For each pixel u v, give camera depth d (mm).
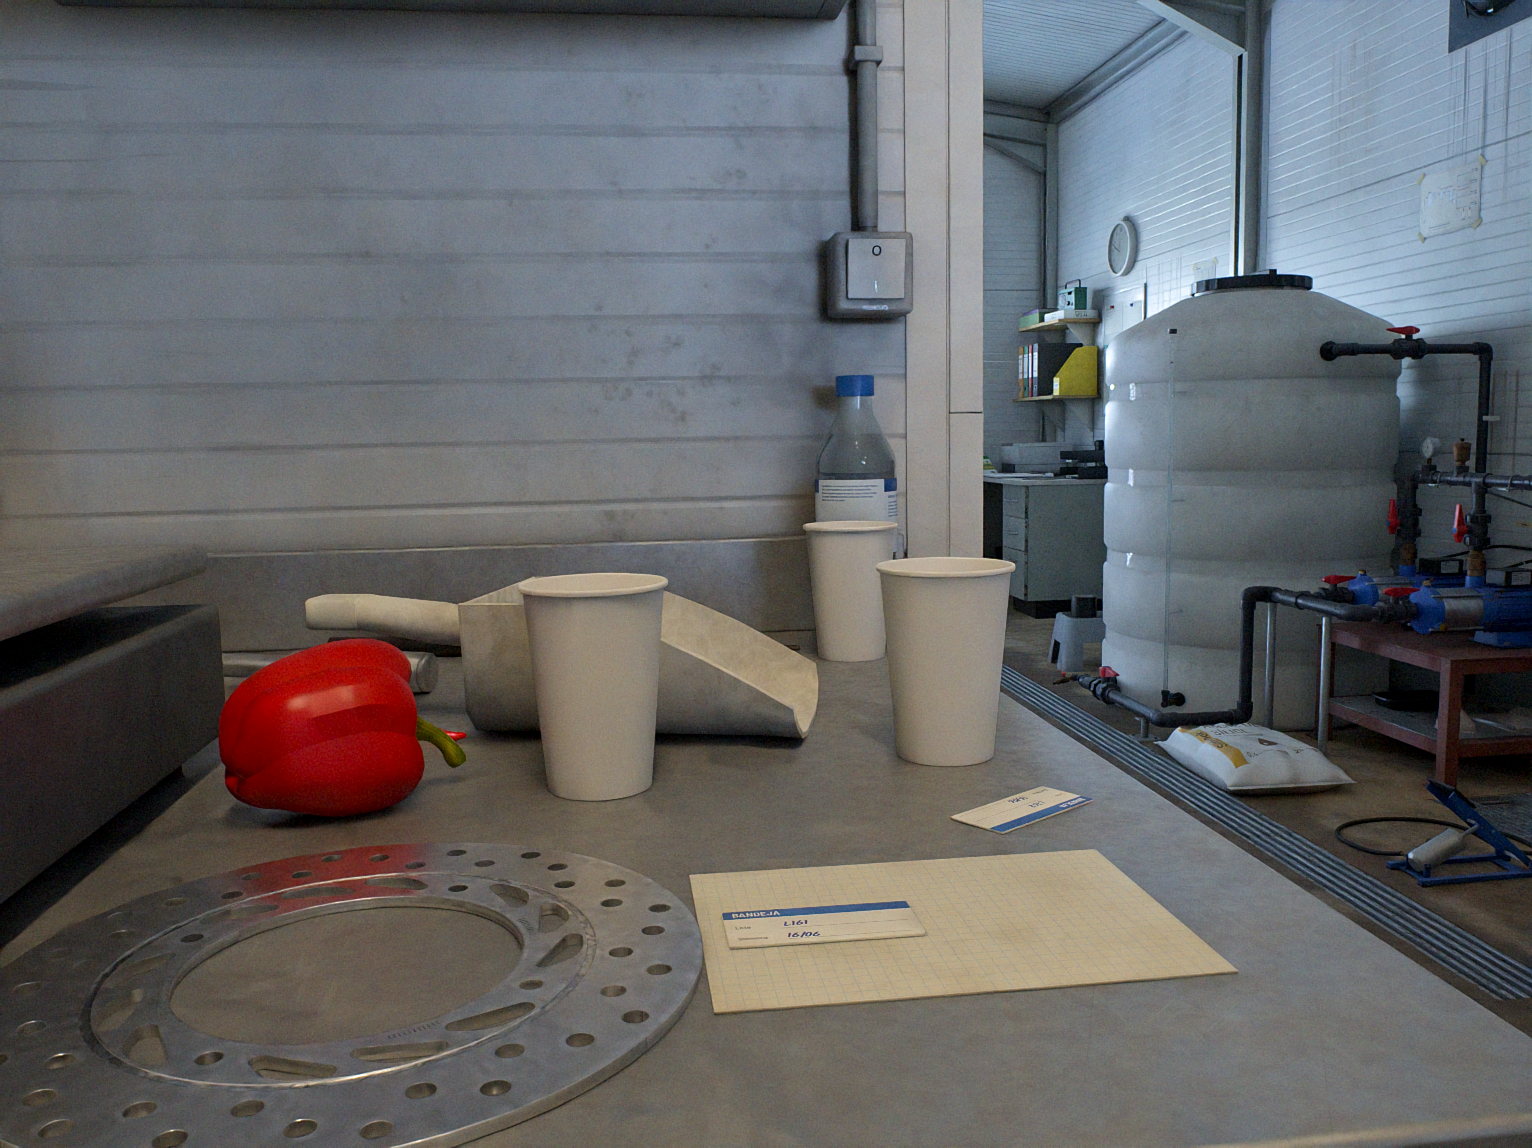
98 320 930
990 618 586
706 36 962
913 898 425
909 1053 321
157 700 535
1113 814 516
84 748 460
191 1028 332
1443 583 3685
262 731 501
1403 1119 284
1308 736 3952
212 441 950
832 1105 296
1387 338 3954
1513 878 2682
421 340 961
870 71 955
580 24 949
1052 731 660
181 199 928
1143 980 360
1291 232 5008
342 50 930
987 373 7795
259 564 951
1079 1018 338
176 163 924
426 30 935
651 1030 327
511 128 952
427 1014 347
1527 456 3747
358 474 967
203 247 933
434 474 974
